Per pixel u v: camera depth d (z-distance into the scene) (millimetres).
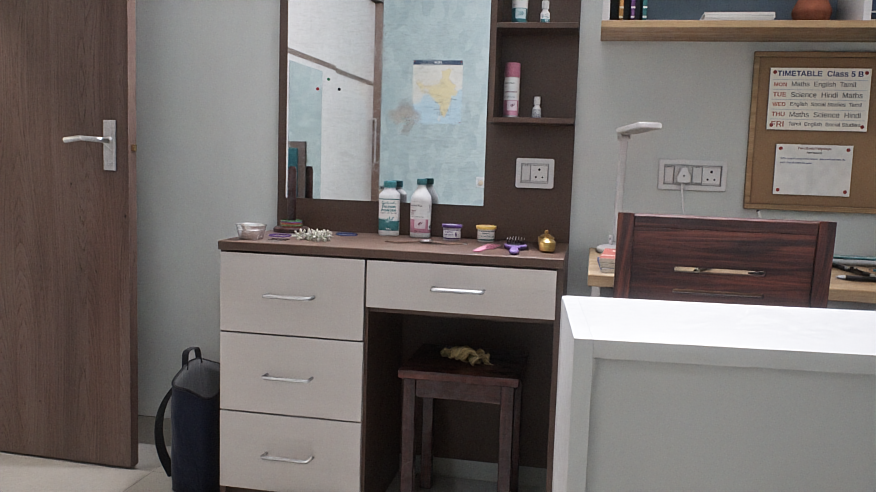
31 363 2512
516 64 2273
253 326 2128
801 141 2210
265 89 2506
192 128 2566
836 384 1042
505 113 2293
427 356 2238
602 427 1082
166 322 2650
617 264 1611
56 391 2501
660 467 1078
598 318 1198
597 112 2319
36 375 2512
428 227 2351
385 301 2051
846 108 2176
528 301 1980
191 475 2296
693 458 1072
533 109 2296
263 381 2138
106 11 2338
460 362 2184
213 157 2562
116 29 2336
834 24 1959
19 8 2403
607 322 1170
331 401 2106
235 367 2150
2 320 2522
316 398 2113
